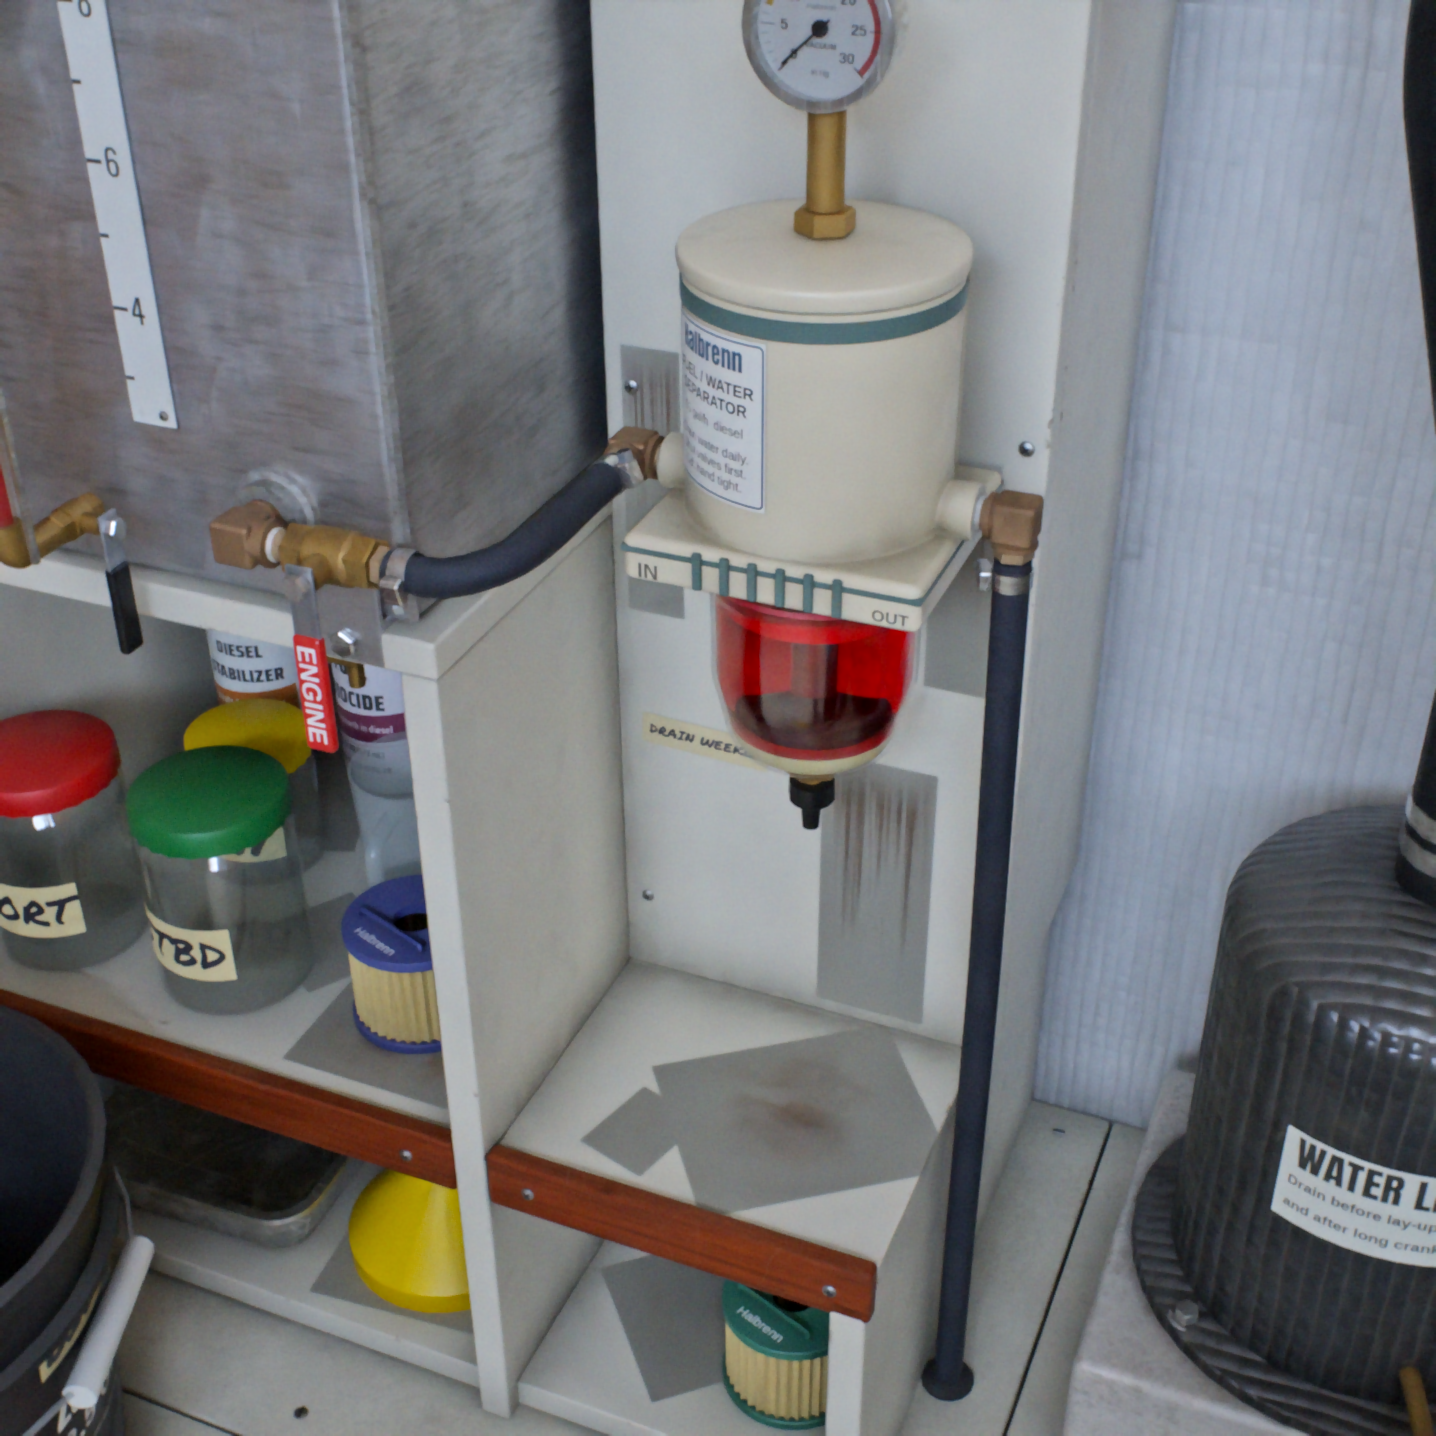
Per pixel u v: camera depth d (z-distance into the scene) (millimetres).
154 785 1019
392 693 1182
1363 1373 926
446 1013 908
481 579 738
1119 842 1145
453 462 803
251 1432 1055
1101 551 1008
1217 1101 933
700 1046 1024
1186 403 992
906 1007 1021
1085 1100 1256
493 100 773
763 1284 916
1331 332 945
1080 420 880
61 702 1144
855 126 790
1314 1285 912
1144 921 1166
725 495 756
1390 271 919
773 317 705
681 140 823
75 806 1031
